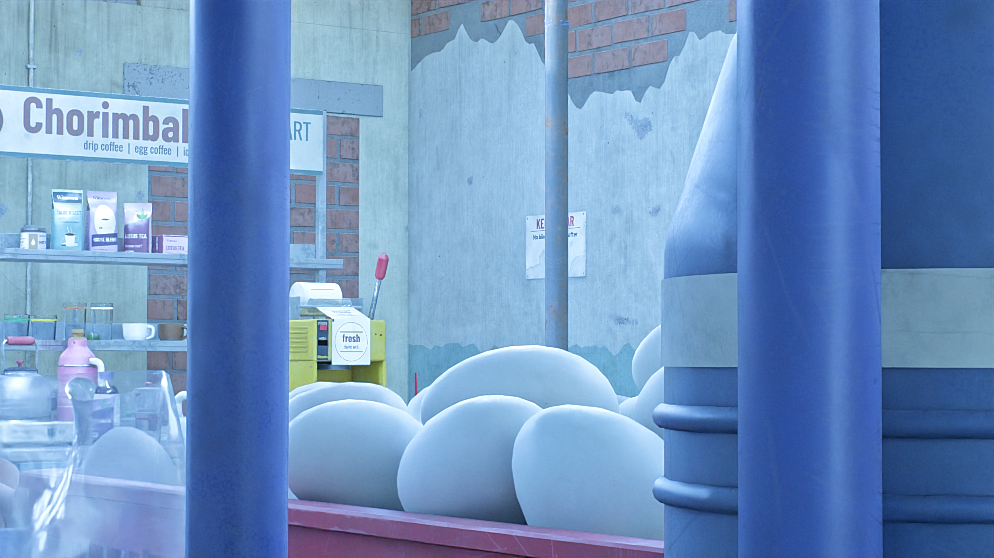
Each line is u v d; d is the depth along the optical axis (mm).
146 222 6384
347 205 8042
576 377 663
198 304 433
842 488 296
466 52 7900
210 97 433
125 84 7517
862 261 298
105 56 7489
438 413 669
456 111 7944
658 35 6988
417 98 8164
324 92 7988
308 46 7969
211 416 430
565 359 669
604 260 7193
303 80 7937
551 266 4326
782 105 298
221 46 432
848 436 296
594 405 662
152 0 7602
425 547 601
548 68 4348
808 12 298
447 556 592
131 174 7532
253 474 430
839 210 297
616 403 672
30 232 6153
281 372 435
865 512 297
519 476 586
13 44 7292
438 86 8048
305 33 7963
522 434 592
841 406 296
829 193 297
